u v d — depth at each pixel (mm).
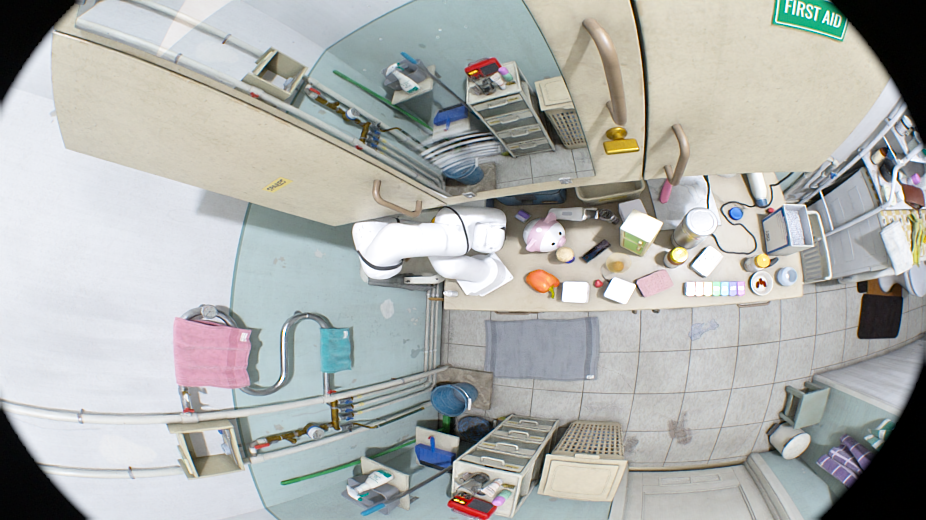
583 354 1468
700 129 193
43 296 229
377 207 494
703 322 1166
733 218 569
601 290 750
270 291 984
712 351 1092
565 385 1472
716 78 121
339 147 288
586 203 788
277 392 913
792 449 411
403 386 1567
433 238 531
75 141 128
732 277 556
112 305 455
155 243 610
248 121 213
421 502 890
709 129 188
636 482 924
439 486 1055
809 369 670
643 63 139
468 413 1714
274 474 739
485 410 1667
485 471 884
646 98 177
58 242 294
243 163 300
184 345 592
